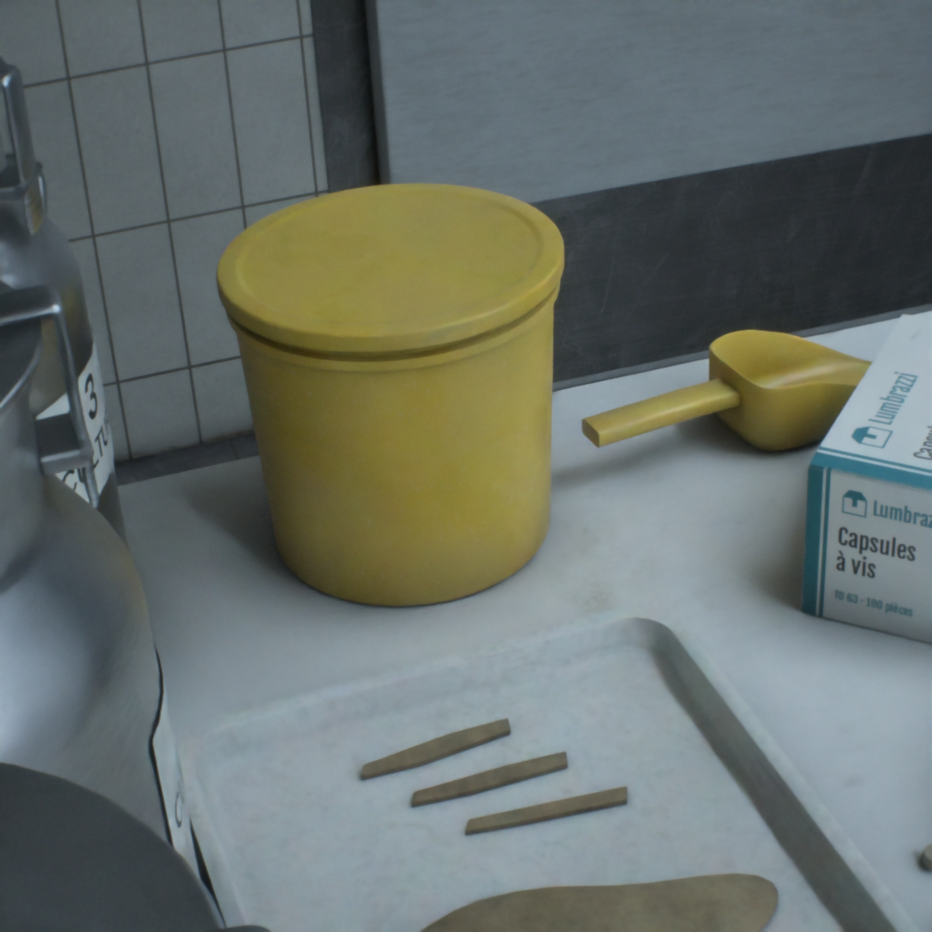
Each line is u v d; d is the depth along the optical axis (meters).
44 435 0.663
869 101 2.909
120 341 2.805
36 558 0.633
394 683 0.980
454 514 1.048
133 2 2.557
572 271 2.887
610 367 2.997
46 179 2.642
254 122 2.704
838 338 1.339
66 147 2.628
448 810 0.919
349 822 0.915
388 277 1.032
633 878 0.868
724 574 1.089
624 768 0.938
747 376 1.266
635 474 1.193
